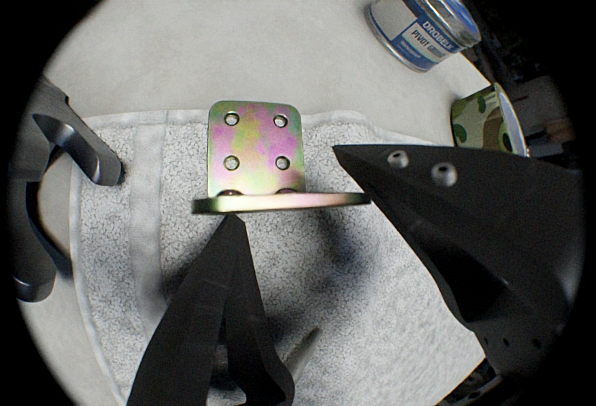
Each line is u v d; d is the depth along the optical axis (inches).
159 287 3.35
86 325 2.67
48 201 2.54
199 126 3.65
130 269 3.16
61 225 2.68
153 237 3.35
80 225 2.78
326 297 4.24
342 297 4.20
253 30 4.16
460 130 6.46
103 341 2.79
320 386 4.15
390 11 4.51
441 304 6.23
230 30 3.95
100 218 2.96
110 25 2.76
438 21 3.73
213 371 3.61
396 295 5.32
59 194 2.66
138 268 3.22
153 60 3.35
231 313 2.57
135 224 3.23
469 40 3.85
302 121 4.37
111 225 3.05
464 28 3.45
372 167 1.97
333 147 2.85
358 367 4.52
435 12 3.49
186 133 3.57
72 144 2.12
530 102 68.31
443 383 6.97
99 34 2.68
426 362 6.14
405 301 5.47
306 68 4.65
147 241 3.31
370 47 5.50
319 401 4.12
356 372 4.49
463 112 6.25
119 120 3.06
